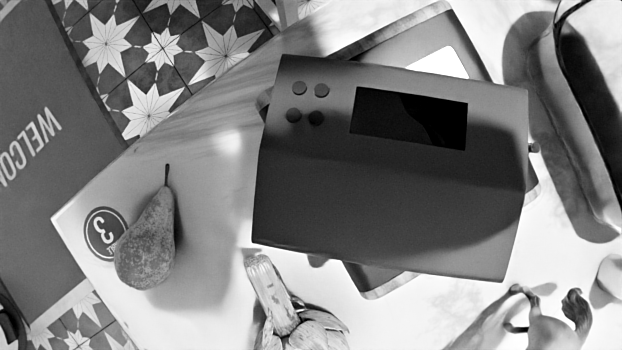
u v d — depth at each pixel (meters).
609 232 0.365
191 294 0.352
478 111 0.154
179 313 0.352
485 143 0.150
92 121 1.061
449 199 0.149
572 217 0.362
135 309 0.350
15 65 1.043
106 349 1.087
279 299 0.288
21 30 1.040
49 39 1.046
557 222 0.362
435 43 0.209
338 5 0.348
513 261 0.361
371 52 0.208
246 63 0.347
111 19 1.058
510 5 0.353
